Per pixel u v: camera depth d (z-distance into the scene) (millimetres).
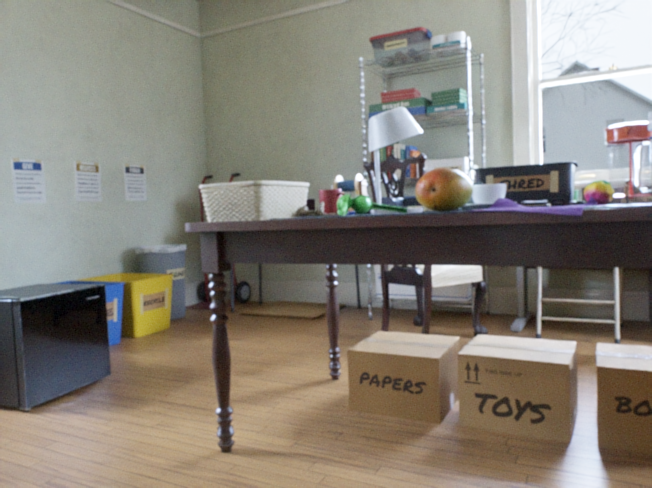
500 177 1863
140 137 4265
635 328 3186
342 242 1492
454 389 2082
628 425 1631
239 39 4699
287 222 1498
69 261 3690
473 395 1851
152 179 4372
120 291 3335
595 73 3456
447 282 2984
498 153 3735
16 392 2189
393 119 1792
